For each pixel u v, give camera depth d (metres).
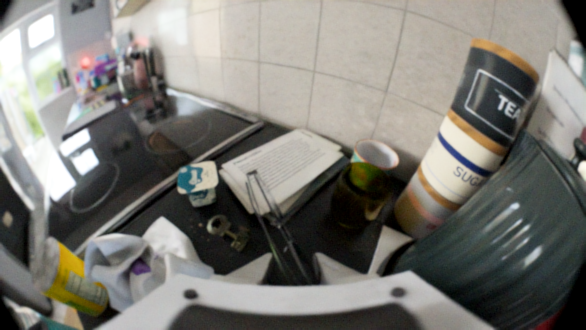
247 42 0.401
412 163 0.326
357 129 0.367
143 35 0.702
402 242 0.232
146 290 0.120
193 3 0.412
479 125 0.125
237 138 0.414
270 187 0.283
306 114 0.423
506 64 0.074
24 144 1.260
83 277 0.097
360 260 0.220
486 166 0.130
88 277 0.096
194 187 0.240
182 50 0.565
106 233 0.192
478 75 0.112
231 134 0.421
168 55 0.640
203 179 0.255
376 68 0.280
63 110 0.980
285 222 0.267
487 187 0.089
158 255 0.153
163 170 0.311
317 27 0.296
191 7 0.426
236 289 0.062
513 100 0.081
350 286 0.062
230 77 0.500
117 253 0.136
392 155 0.310
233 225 0.256
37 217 0.679
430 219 0.207
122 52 1.036
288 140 0.389
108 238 0.127
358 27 0.256
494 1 0.080
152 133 0.413
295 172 0.313
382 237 0.241
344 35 0.279
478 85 0.115
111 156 0.328
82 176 0.262
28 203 0.632
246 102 0.516
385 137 0.338
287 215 0.264
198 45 0.503
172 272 0.139
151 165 0.318
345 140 0.398
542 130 0.079
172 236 0.214
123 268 0.121
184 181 0.247
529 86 0.060
